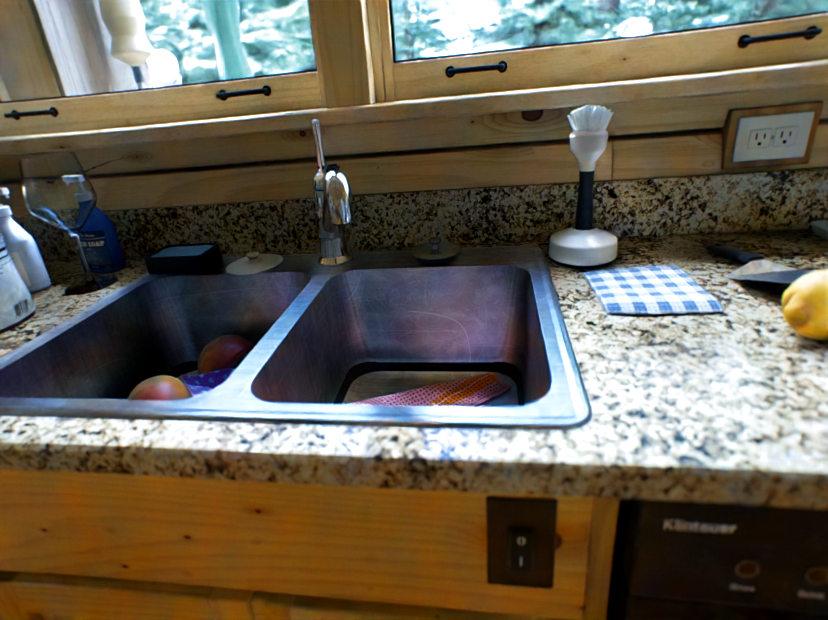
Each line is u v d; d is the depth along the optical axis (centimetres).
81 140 100.7
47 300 90.2
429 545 52.3
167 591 63.1
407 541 52.6
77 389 77.7
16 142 103.1
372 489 50.5
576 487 41.9
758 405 46.1
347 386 90.0
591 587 53.7
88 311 82.6
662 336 59.1
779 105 83.3
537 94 84.7
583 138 75.2
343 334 91.1
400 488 45.0
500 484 43.0
